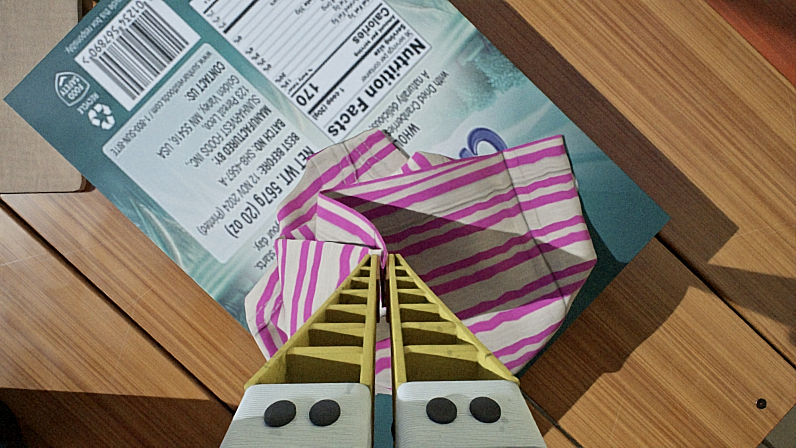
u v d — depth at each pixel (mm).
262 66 194
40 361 246
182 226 193
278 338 188
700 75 255
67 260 251
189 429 248
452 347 69
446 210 182
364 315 87
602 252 198
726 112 255
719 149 255
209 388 249
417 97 196
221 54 194
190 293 248
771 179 256
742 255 255
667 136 254
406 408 54
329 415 51
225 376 248
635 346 254
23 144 242
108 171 193
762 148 255
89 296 247
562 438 253
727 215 255
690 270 261
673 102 254
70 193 247
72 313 247
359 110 195
